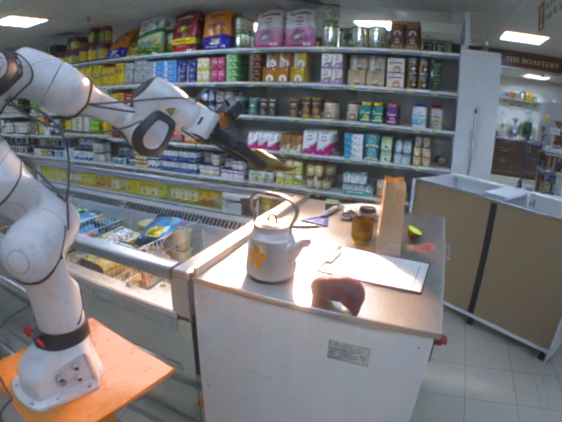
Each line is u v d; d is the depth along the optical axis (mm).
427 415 1598
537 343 1910
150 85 806
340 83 3374
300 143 3681
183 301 1107
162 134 844
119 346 869
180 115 864
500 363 1929
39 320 659
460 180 2899
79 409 645
